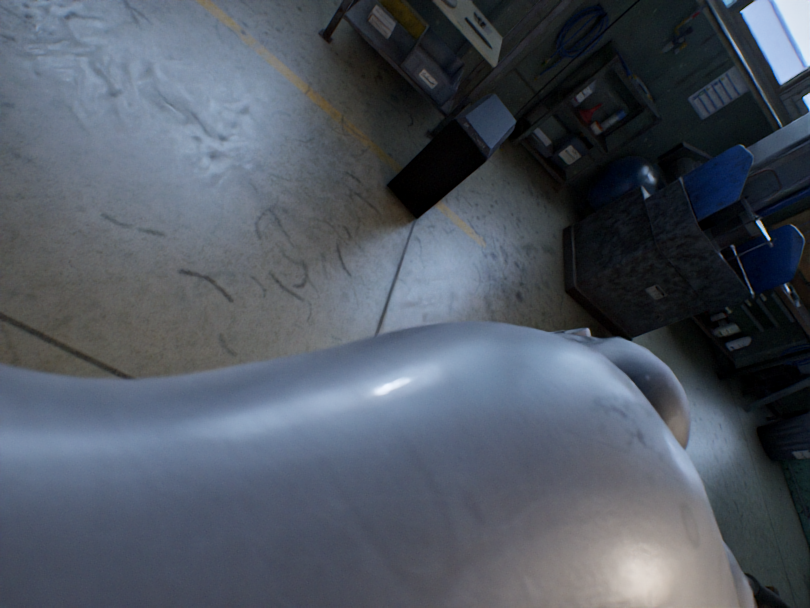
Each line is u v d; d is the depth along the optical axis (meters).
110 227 1.124
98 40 1.325
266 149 1.598
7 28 1.156
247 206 1.437
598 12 2.692
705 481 2.992
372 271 1.696
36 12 1.229
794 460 4.472
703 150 3.262
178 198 1.285
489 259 2.316
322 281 1.513
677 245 2.319
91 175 1.146
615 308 2.776
